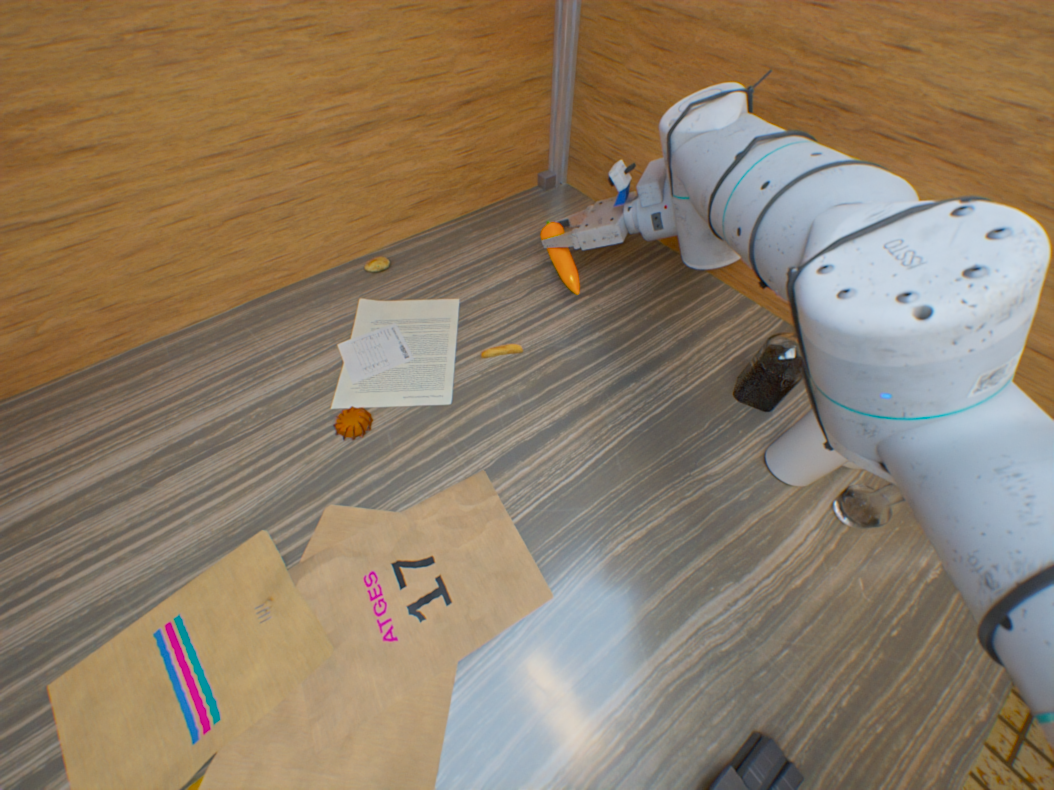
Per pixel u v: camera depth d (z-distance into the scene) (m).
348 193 0.823
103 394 0.709
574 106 0.965
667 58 0.734
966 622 0.504
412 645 0.489
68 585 0.530
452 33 0.746
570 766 0.427
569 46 0.871
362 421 0.647
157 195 0.646
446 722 0.448
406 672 0.473
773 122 0.652
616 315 0.820
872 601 0.517
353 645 0.489
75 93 0.529
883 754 0.432
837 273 0.222
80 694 0.463
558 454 0.639
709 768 0.426
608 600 0.519
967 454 0.208
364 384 0.719
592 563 0.545
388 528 0.568
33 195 0.566
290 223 0.795
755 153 0.355
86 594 0.524
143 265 0.696
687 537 0.564
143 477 0.618
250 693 0.461
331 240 0.867
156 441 0.654
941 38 0.472
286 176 0.737
